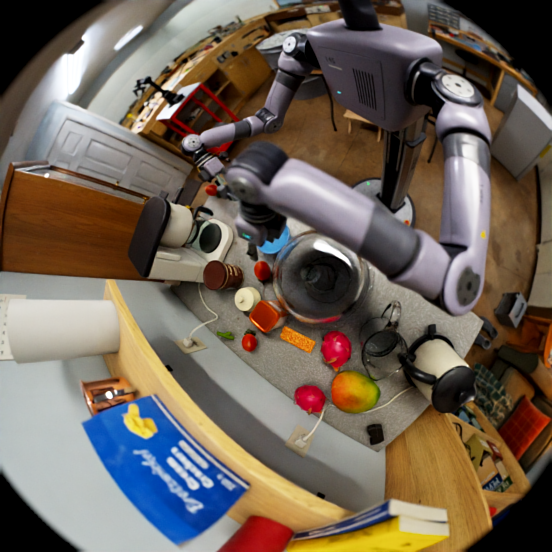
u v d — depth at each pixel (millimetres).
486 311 852
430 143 1036
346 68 206
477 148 109
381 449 450
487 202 127
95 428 110
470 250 153
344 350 484
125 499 101
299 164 184
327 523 95
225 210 794
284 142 1701
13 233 199
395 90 184
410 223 988
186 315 813
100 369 325
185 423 190
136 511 91
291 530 109
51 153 680
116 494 99
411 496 176
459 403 220
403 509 58
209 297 808
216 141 491
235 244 758
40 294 314
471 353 889
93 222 504
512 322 582
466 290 162
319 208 186
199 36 1463
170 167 2074
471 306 165
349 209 179
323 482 309
